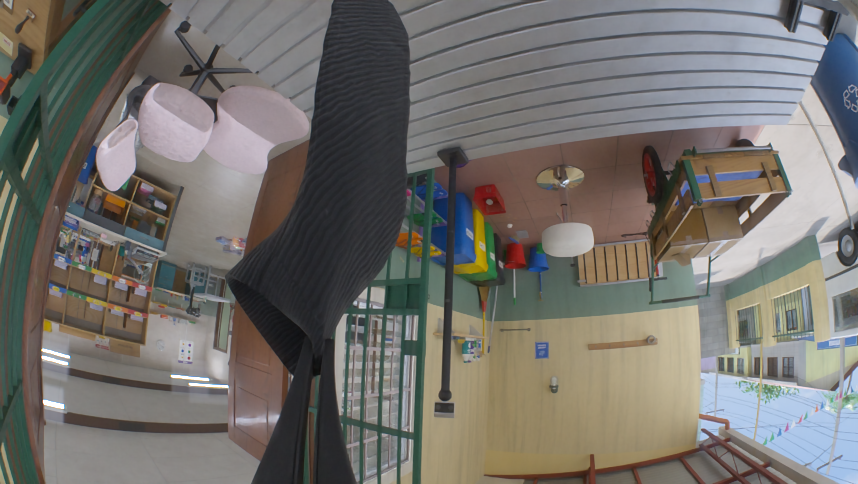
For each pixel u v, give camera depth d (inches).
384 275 80.65
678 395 108.92
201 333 281.72
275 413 51.54
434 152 29.63
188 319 268.97
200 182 93.46
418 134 27.34
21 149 5.32
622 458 110.21
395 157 6.92
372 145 6.17
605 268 141.82
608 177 86.83
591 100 21.08
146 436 82.32
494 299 165.08
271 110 41.73
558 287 152.54
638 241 134.85
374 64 6.54
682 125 21.42
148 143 36.20
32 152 10.93
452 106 23.36
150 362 212.85
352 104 5.87
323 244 4.98
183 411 137.67
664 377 115.26
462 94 22.01
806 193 69.05
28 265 10.95
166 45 36.93
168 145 37.59
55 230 24.47
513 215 118.19
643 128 23.03
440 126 25.83
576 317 143.97
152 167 79.41
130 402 109.45
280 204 71.03
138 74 40.75
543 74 19.33
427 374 95.13
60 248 130.23
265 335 4.94
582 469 116.50
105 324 64.93
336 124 5.54
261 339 59.69
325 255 4.97
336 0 5.80
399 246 80.18
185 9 11.31
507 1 14.02
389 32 7.22
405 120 7.41
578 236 76.14
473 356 122.93
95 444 49.07
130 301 82.24
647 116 21.49
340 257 5.20
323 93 5.42
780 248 134.26
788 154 54.17
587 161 80.21
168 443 87.50
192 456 86.75
